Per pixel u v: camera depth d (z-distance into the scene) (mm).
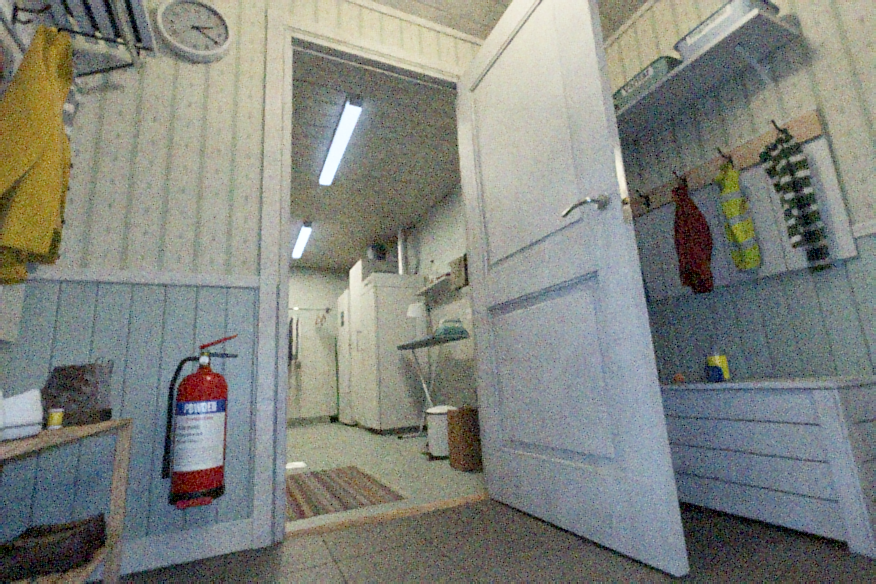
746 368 1690
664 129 2062
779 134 1574
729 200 1652
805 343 1511
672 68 1816
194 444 1243
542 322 1515
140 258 1434
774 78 1633
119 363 1345
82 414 1034
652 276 2068
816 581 976
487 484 1880
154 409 1359
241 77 1718
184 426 1251
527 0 1651
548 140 1518
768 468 1298
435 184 4047
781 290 1585
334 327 6530
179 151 1558
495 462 1750
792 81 1578
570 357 1379
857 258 1390
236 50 1733
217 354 1372
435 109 2926
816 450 1191
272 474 1466
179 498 1208
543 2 1580
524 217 1635
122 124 1496
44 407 1005
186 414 1258
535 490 1508
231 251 1562
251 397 1489
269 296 1576
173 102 1585
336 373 6282
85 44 1499
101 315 1351
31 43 1096
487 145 1910
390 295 4542
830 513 1158
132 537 1269
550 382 1465
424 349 4580
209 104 1641
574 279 1368
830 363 1445
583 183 1359
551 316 1471
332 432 4759
